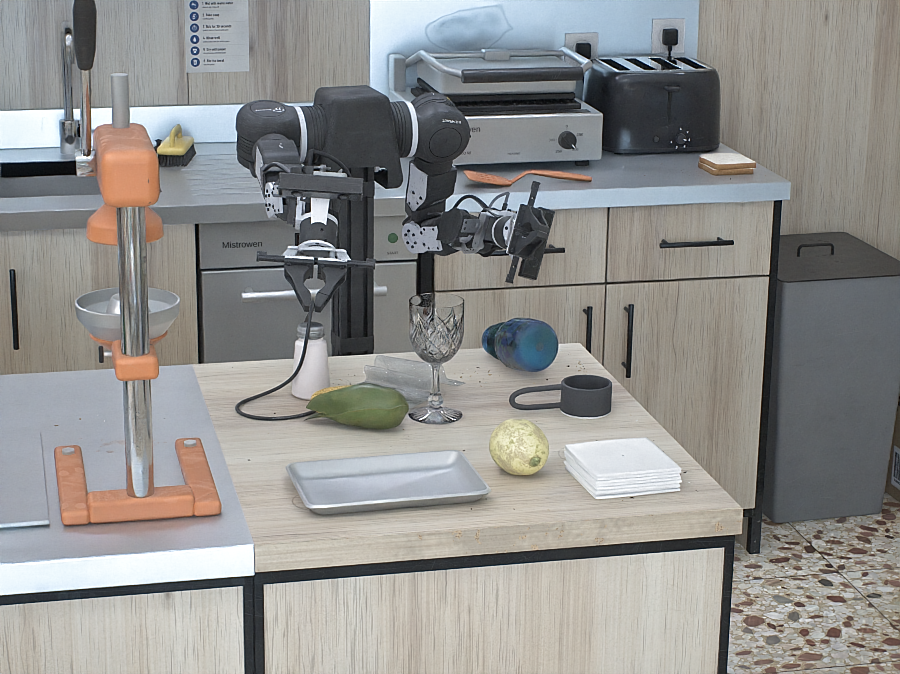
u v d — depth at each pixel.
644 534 2.500
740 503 4.594
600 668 2.563
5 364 4.110
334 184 2.923
